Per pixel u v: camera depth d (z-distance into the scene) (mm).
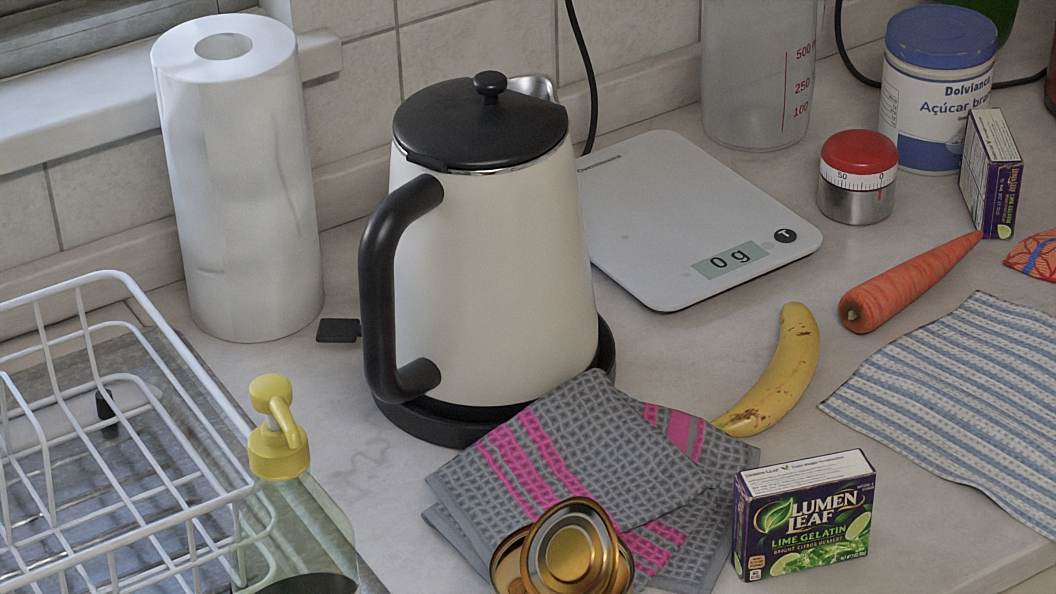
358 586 1096
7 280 1454
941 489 1311
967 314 1469
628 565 1143
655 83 1703
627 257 1514
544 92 1355
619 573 1152
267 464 1019
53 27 1463
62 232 1481
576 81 1684
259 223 1406
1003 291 1495
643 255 1516
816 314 1477
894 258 1535
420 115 1296
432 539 1283
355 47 1542
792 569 1245
